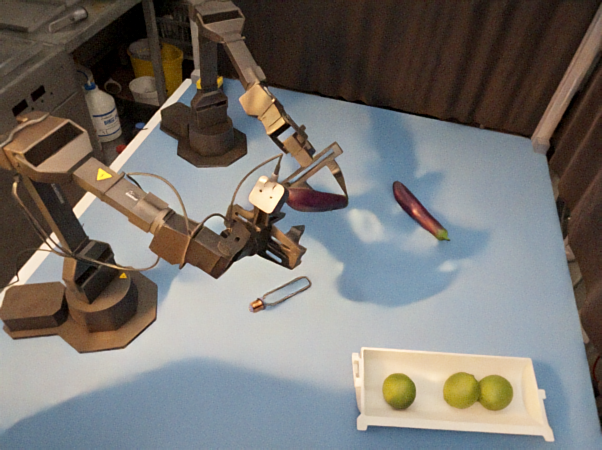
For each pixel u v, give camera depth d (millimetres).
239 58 978
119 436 792
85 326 900
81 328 919
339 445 808
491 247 1165
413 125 1523
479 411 857
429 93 1522
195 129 1285
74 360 881
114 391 846
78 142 656
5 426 789
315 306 1006
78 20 1868
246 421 826
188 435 802
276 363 908
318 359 920
